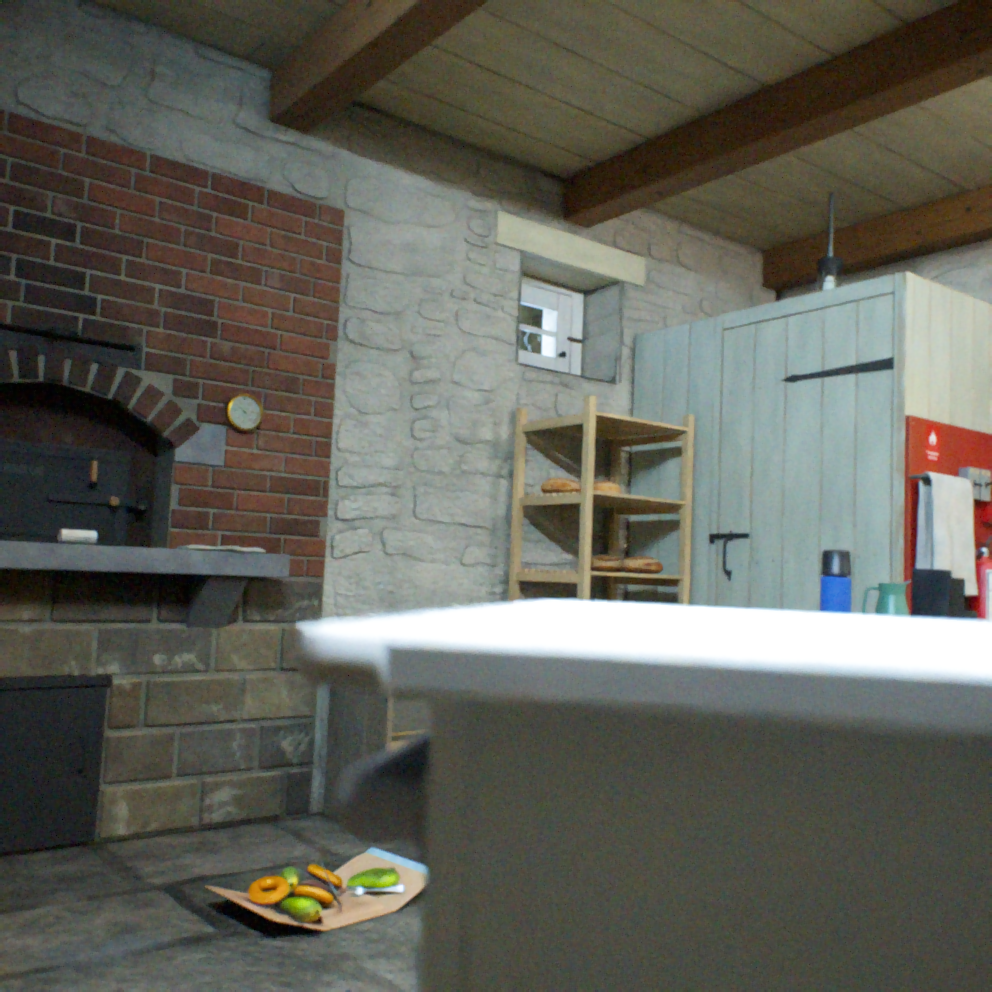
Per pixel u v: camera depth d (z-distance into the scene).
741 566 4.147
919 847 0.349
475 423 4.182
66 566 2.959
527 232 4.394
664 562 4.501
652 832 0.368
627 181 4.210
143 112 3.383
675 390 4.537
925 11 3.158
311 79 3.390
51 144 3.192
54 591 3.134
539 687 0.320
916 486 3.614
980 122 3.877
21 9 3.170
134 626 3.289
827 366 3.897
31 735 3.065
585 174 4.435
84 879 2.834
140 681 3.287
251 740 3.510
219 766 3.436
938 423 3.723
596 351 4.845
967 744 0.349
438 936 0.382
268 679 3.555
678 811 0.367
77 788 3.140
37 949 2.326
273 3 3.260
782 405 4.052
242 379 3.541
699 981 0.361
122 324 3.296
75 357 3.197
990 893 0.344
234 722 3.485
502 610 0.628
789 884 0.357
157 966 2.249
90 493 3.359
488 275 4.263
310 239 3.740
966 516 3.651
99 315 3.261
